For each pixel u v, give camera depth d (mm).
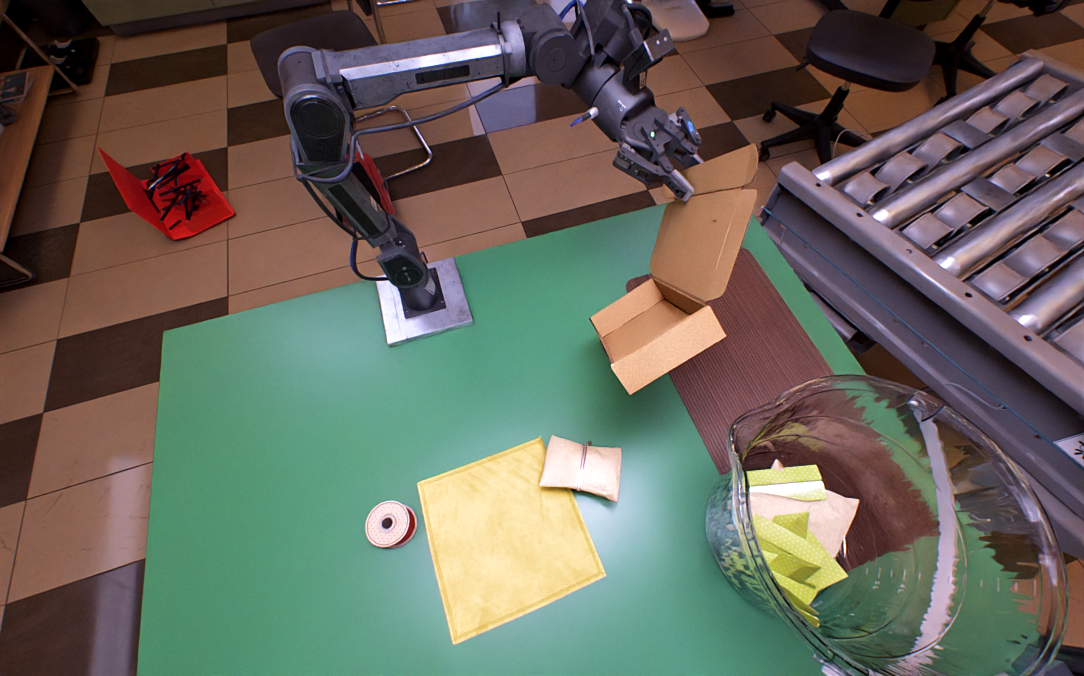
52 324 1656
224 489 697
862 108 2253
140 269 1772
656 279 640
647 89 541
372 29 2553
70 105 2231
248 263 1789
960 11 2672
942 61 2269
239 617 619
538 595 632
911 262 824
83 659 1188
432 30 2551
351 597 631
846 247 969
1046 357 718
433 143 2117
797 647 606
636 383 460
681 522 678
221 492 695
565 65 515
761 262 905
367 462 717
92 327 1651
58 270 1768
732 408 760
